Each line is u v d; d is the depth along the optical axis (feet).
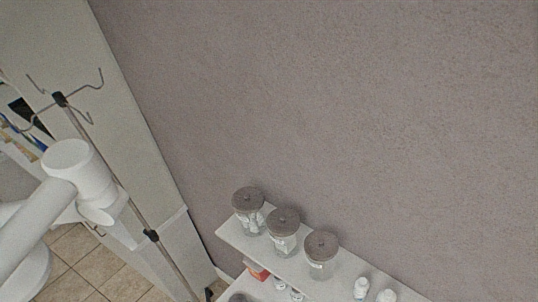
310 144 3.354
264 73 3.061
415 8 1.981
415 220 3.211
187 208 6.894
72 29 3.945
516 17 1.736
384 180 3.092
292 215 3.927
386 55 2.278
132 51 4.110
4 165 8.209
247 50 2.991
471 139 2.329
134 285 9.075
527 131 2.080
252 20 2.735
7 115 5.235
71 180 1.567
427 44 2.078
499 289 3.178
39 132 5.049
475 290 3.392
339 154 3.207
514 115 2.061
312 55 2.626
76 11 3.894
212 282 9.071
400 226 3.400
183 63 3.672
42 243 3.281
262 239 4.398
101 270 9.295
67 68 4.091
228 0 2.740
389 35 2.176
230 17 2.849
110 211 1.792
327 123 3.025
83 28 4.026
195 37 3.275
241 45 2.993
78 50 4.093
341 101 2.765
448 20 1.924
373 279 4.118
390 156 2.857
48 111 4.149
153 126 5.223
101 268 9.325
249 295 5.700
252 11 2.675
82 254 9.544
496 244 2.831
